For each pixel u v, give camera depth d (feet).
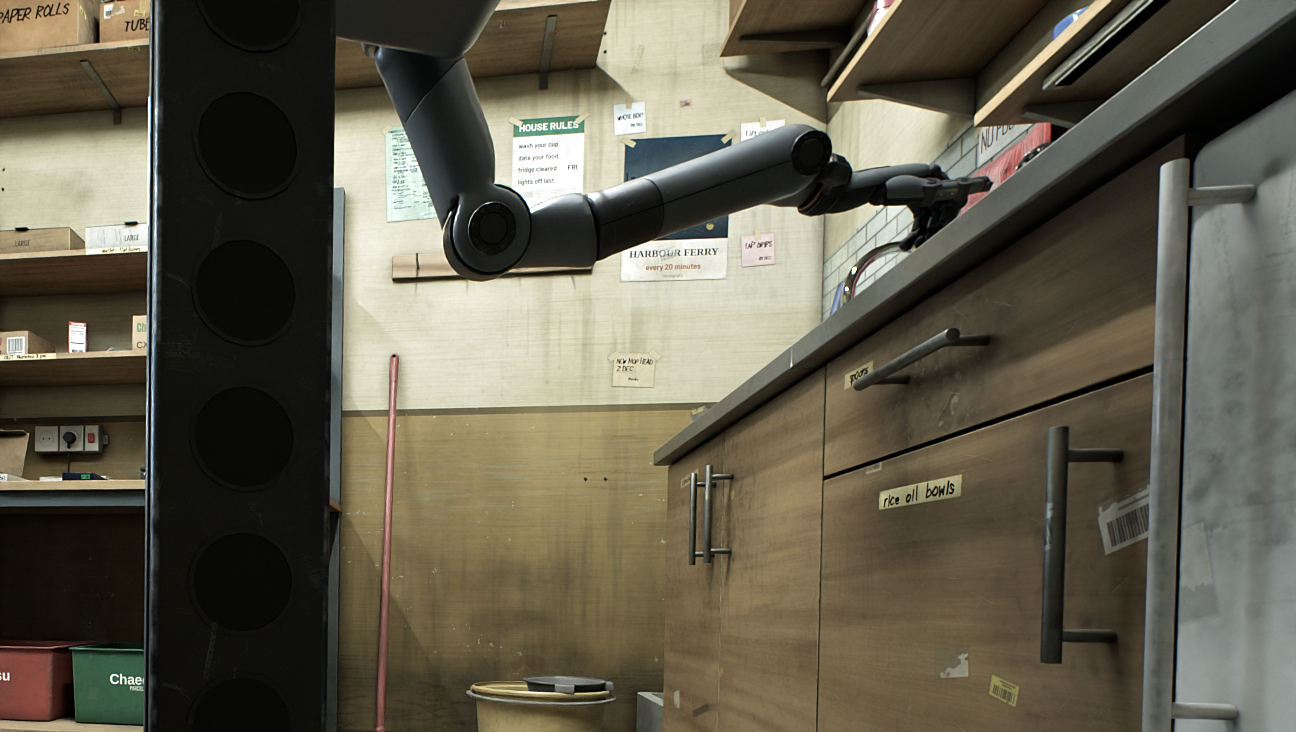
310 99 1.600
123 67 7.962
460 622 8.172
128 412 8.683
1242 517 1.522
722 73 7.700
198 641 1.569
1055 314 2.060
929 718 2.584
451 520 8.169
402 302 8.208
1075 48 3.502
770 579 3.940
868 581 2.988
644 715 7.459
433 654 8.220
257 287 1.582
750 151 2.812
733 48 7.419
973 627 2.370
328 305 1.620
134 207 8.634
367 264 8.257
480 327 8.092
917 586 2.665
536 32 7.393
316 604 1.626
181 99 1.539
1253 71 1.527
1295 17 1.387
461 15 2.271
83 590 8.798
